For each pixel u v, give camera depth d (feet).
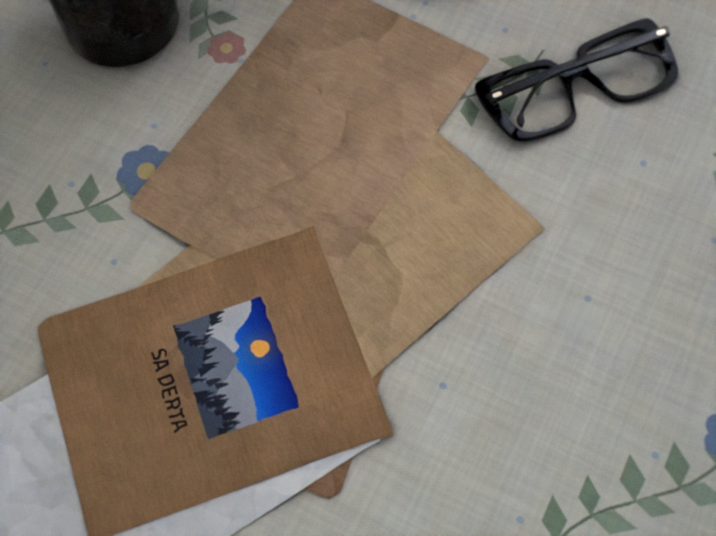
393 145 2.270
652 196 2.224
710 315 2.114
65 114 2.344
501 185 2.240
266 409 2.017
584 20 2.425
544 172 2.252
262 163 2.260
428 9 2.446
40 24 2.455
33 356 2.088
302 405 2.019
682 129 2.291
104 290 2.148
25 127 2.331
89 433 2.008
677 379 2.052
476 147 2.282
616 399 2.040
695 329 2.097
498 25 2.422
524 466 1.976
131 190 2.251
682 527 1.937
